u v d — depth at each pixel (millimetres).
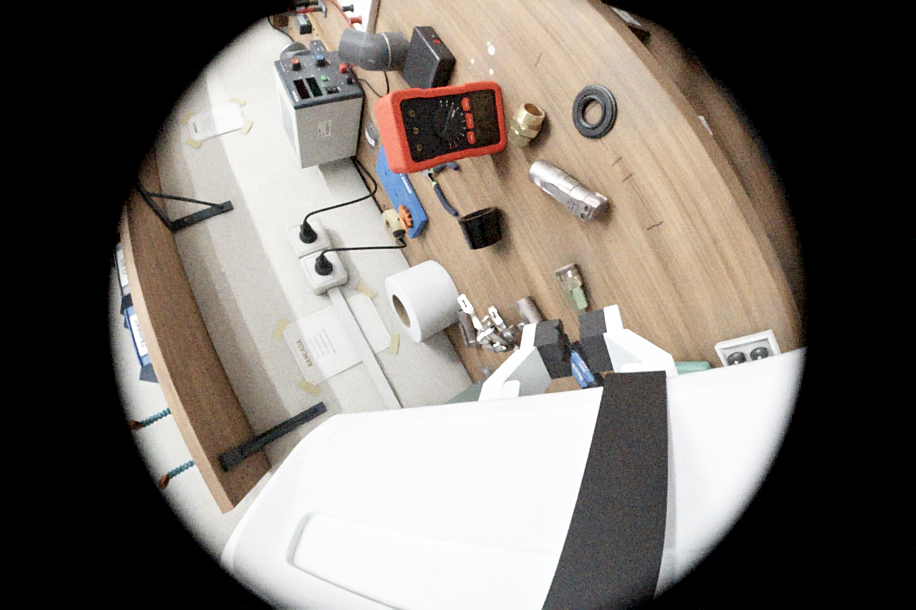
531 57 273
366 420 106
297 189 748
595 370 110
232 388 590
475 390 618
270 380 628
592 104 249
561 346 111
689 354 273
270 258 687
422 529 63
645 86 207
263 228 697
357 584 60
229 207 669
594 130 255
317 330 683
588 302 347
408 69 397
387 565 61
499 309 522
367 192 814
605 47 215
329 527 77
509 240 424
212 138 698
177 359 406
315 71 549
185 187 649
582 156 281
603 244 305
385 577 59
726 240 209
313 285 664
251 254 674
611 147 254
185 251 621
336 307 699
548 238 364
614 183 267
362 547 68
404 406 713
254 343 634
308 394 648
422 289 595
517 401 82
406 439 89
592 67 233
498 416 80
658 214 246
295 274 699
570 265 339
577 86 252
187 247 625
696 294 246
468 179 441
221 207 658
